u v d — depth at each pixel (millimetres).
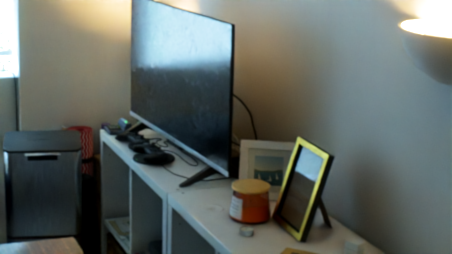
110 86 3970
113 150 3259
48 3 3809
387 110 2238
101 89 3959
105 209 3461
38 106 3880
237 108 3157
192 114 2889
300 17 2665
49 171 3280
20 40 3800
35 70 3846
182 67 2939
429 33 2048
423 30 2065
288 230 2372
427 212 2086
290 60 2744
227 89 2643
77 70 3907
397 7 2170
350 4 2384
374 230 2320
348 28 2402
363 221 2373
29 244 1983
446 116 2000
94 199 4047
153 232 3142
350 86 2408
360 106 2363
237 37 3123
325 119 2551
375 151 2301
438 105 2028
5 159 3265
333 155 2516
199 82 2823
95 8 3880
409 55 1958
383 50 2241
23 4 3775
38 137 3401
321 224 2437
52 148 3278
